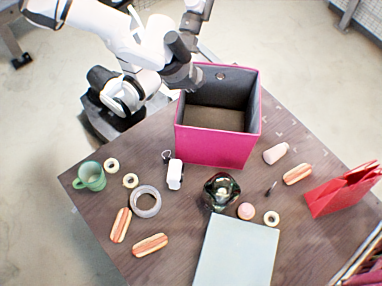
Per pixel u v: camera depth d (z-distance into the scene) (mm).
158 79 1456
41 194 1820
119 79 1806
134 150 1259
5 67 2271
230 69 1133
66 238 1707
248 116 1208
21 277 1591
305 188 1201
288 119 1345
